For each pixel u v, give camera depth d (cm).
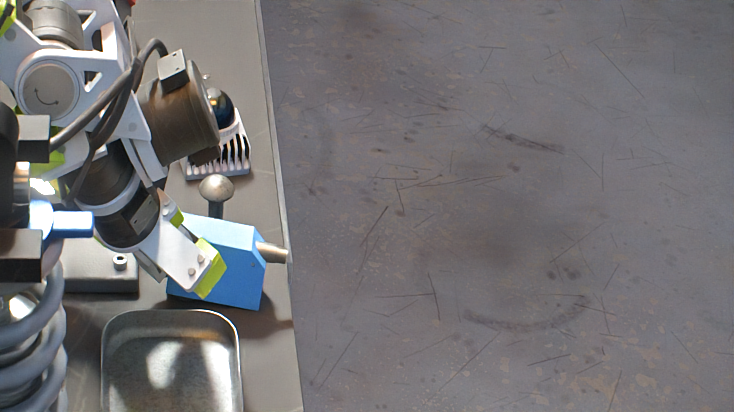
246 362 120.9
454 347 251.7
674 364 254.5
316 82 307.1
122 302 124.5
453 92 310.1
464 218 278.6
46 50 100.1
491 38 328.1
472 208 281.1
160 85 107.2
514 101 310.2
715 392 250.3
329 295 258.0
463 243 272.9
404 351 249.6
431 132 298.3
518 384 246.6
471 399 242.8
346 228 272.4
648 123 309.9
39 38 100.6
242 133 139.4
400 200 280.5
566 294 265.4
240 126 140.2
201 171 137.9
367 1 334.0
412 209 278.8
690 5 350.2
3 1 98.5
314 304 255.8
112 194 108.9
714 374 253.7
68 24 103.1
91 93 101.9
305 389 240.2
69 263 125.2
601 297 265.8
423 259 268.2
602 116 309.8
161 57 110.6
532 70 320.1
